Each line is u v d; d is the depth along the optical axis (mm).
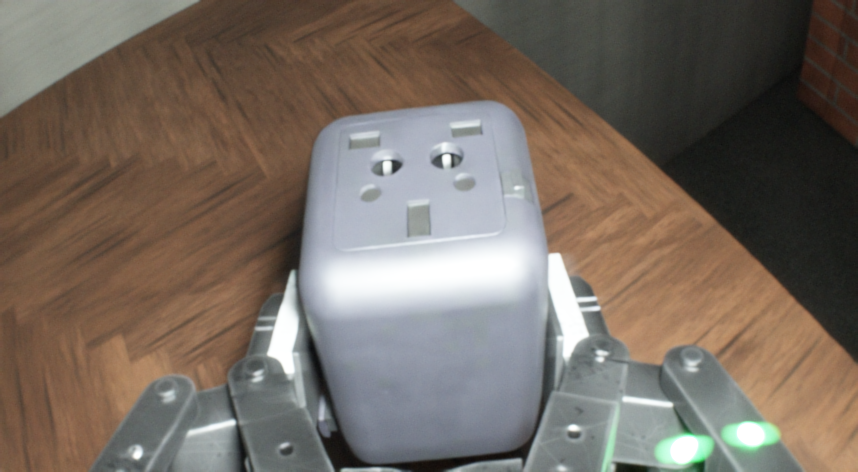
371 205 138
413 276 129
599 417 112
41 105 643
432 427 155
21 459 376
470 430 156
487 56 583
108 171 549
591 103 1323
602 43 1254
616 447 136
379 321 132
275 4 690
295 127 550
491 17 1074
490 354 139
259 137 548
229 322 432
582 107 528
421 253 130
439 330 134
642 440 134
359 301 129
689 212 447
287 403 129
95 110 615
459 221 133
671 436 131
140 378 411
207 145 551
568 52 1214
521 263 128
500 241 129
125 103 613
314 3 679
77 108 624
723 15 1445
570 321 148
